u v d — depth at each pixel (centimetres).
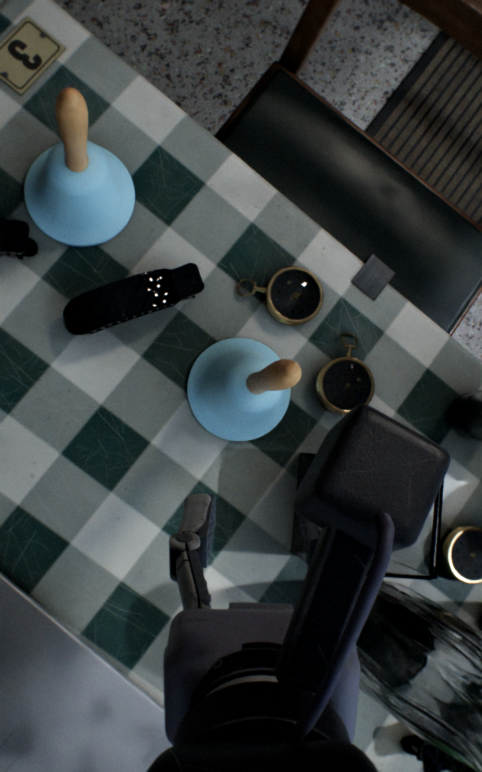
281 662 15.8
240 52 133.1
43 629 46.3
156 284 47.0
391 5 140.4
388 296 54.1
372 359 53.5
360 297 53.6
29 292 48.7
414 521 13.8
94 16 127.9
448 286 87.7
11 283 48.5
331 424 52.4
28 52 49.7
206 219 51.6
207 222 51.6
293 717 16.0
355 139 86.6
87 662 46.7
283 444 51.5
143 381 49.8
